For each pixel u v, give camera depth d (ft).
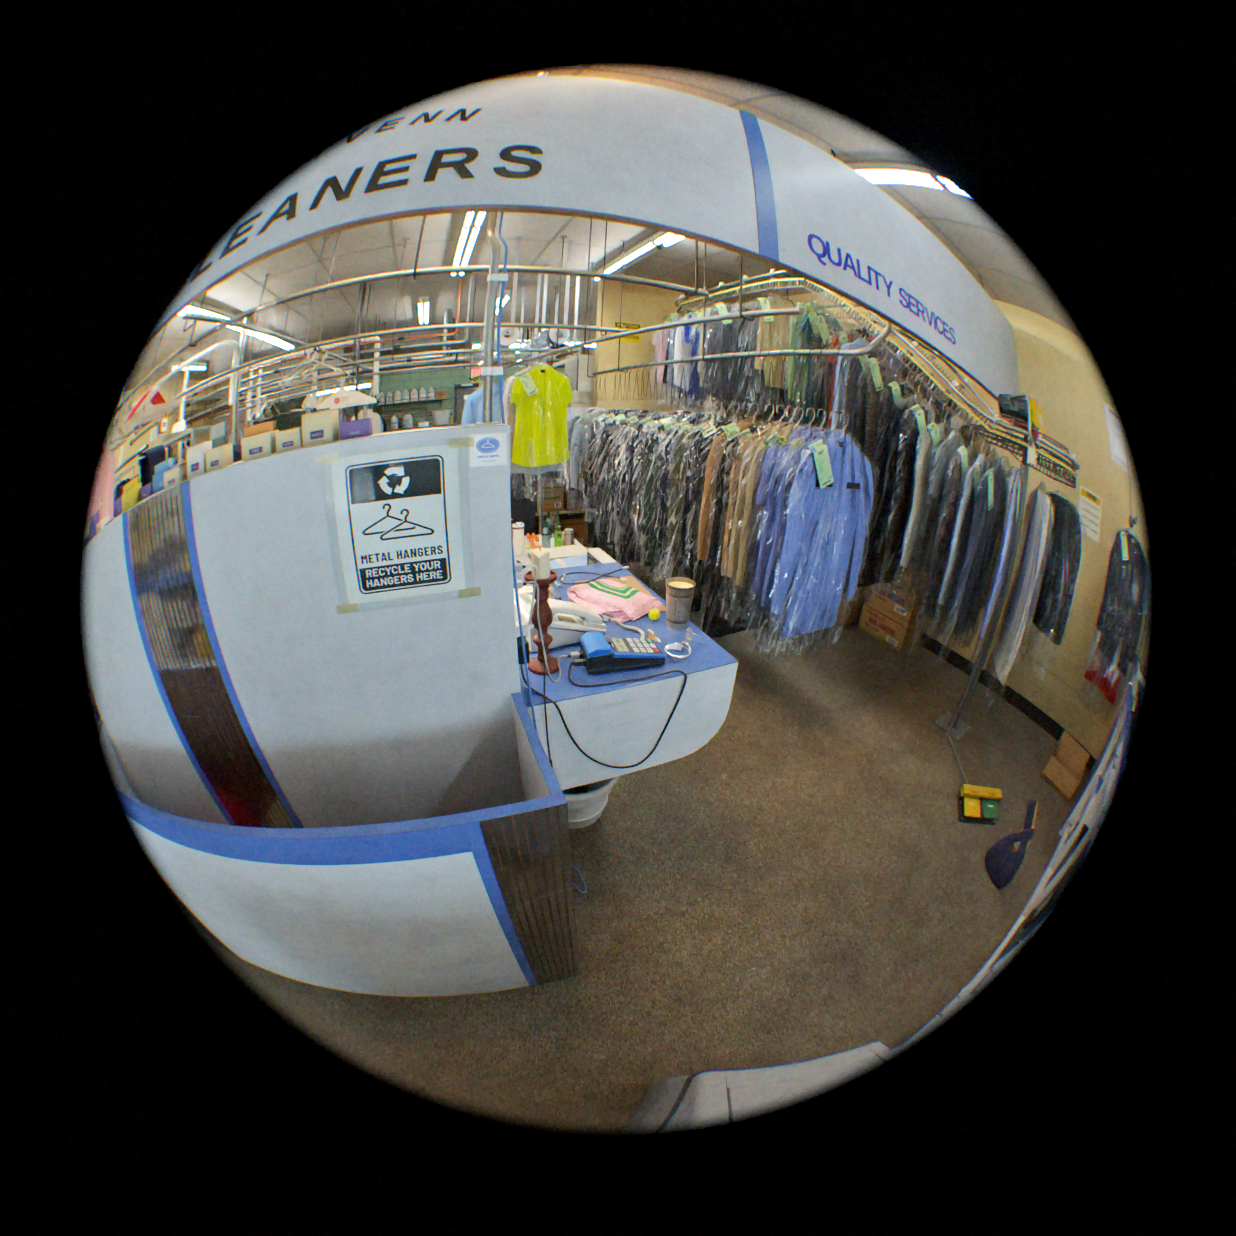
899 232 3.065
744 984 3.057
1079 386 3.333
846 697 7.833
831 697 7.852
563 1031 2.553
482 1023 2.496
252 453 1.805
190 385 10.738
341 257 6.602
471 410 11.051
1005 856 3.175
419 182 1.638
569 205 2.148
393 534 2.225
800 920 3.745
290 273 6.109
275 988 1.570
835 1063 0.770
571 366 14.622
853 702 7.672
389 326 15.940
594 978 3.222
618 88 1.420
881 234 3.014
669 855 4.800
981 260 3.458
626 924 3.886
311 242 4.926
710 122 1.912
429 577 2.400
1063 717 5.338
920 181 1.860
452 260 9.080
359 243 6.163
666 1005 2.897
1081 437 4.009
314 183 1.102
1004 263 2.710
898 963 2.732
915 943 2.915
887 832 4.752
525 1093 1.574
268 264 4.770
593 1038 2.491
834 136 1.966
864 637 10.145
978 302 4.093
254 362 4.800
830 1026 2.194
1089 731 4.295
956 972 2.016
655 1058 2.226
